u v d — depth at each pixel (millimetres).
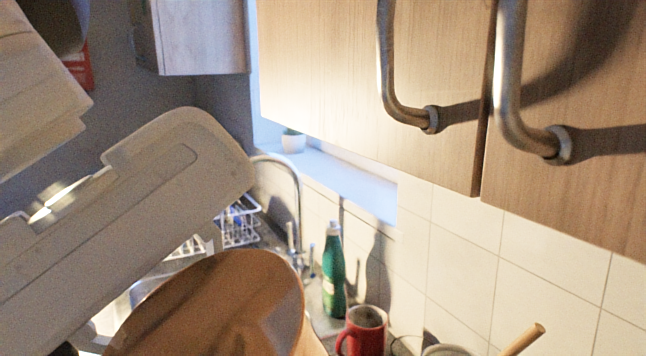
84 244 262
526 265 627
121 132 2456
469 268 728
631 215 202
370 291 1030
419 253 841
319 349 264
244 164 306
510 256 649
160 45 1507
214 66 1599
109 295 269
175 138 283
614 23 197
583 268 551
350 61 396
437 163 311
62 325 257
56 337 256
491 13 254
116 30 2318
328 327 978
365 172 1291
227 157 300
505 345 683
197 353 236
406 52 325
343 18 397
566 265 571
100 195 265
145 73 2429
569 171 225
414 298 877
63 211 245
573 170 223
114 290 271
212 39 1572
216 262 292
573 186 224
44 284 253
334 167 1349
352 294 1105
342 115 422
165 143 279
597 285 539
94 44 2293
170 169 286
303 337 243
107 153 267
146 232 278
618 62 198
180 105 2550
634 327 509
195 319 257
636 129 195
